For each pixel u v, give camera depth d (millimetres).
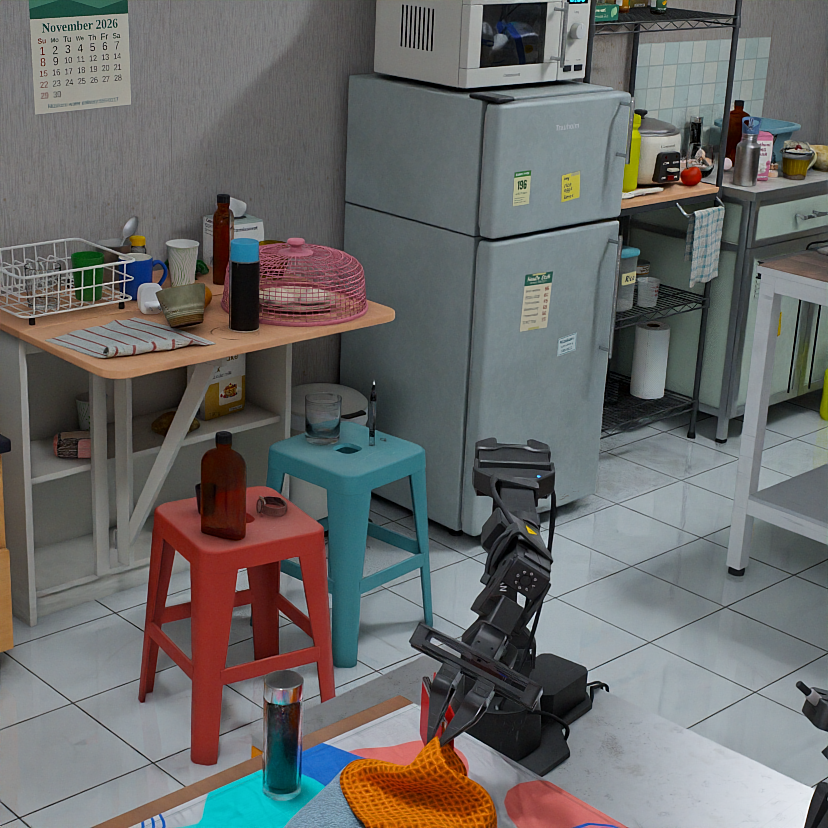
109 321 3465
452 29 3864
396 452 3563
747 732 3330
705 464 4830
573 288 4132
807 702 1491
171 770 3099
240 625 3693
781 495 3990
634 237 5117
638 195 4603
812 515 3874
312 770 1786
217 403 3975
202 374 3417
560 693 2225
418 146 3992
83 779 3056
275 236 4161
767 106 5544
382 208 4139
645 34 4979
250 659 3540
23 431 3481
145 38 3722
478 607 1700
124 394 3576
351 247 4263
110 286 3723
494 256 3886
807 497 3985
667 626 3782
